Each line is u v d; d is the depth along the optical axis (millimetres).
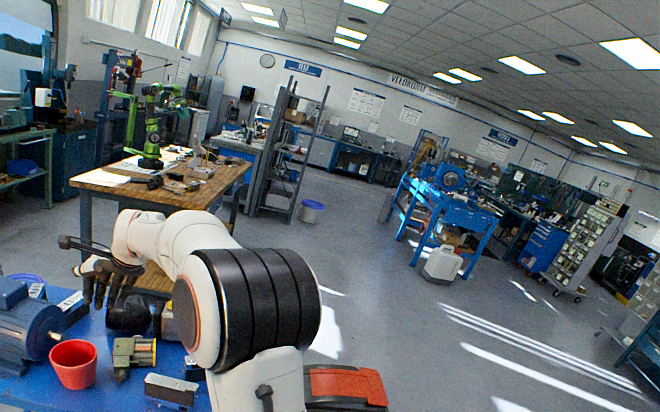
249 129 4363
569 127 7701
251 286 244
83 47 3072
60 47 2815
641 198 7375
